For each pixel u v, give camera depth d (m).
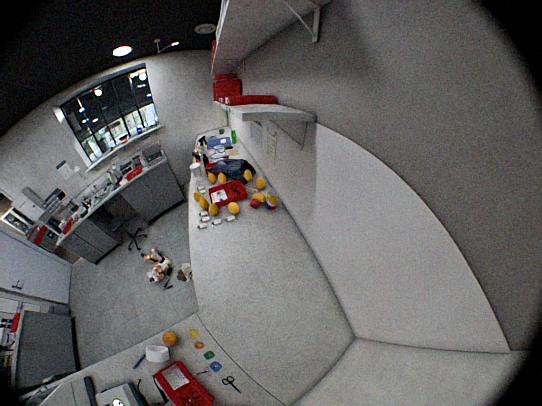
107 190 1.038
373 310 0.255
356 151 0.269
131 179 1.147
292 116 0.344
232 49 0.411
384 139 0.181
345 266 0.409
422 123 0.081
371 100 0.161
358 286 0.340
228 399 0.149
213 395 0.154
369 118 0.193
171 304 1.041
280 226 0.750
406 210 0.169
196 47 0.757
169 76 0.932
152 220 1.799
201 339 0.346
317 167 0.454
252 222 0.766
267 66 0.450
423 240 0.128
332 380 0.167
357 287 0.345
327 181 0.425
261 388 0.199
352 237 0.362
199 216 0.788
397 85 0.085
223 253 0.637
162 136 1.529
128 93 1.379
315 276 0.555
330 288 0.506
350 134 0.271
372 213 0.272
